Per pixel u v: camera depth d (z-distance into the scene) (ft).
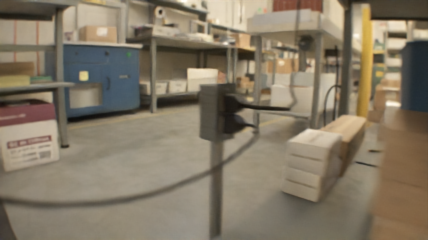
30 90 4.096
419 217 0.751
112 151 4.633
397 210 0.808
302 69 8.777
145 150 4.782
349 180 2.031
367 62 7.384
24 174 3.273
